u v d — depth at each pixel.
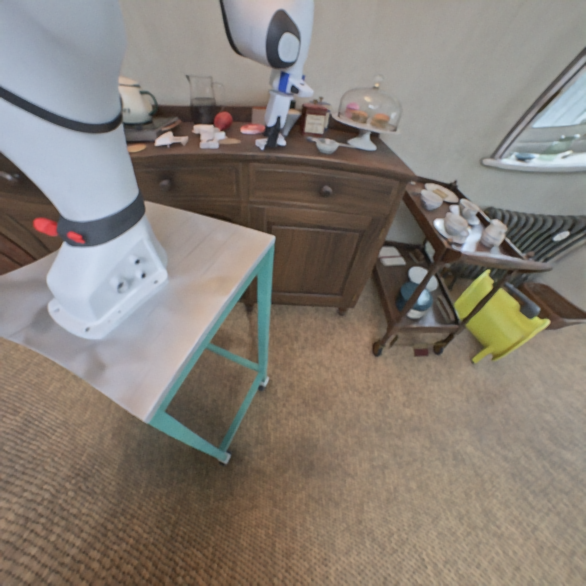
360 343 1.335
